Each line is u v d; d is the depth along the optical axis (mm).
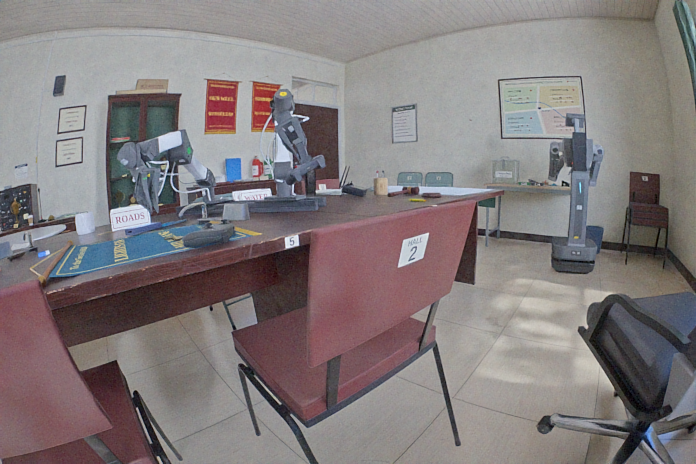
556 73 3042
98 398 307
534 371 1176
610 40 2486
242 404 965
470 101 3816
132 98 2050
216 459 646
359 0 2821
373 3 2916
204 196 1208
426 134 4310
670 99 2194
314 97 4694
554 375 1117
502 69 3452
